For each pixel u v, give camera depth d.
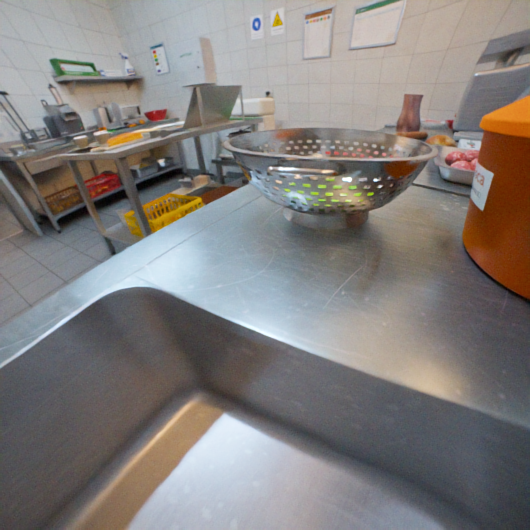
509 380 0.156
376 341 0.198
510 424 0.136
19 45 2.005
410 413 0.185
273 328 0.216
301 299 0.241
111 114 2.549
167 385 0.400
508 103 0.988
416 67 1.569
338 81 1.883
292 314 0.227
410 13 1.432
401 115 1.032
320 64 1.847
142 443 0.370
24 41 2.020
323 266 0.278
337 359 0.188
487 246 0.234
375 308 0.226
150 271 0.288
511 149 0.177
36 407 0.222
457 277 0.251
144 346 0.331
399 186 0.259
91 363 0.268
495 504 0.215
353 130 0.383
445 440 0.186
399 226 0.340
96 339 0.267
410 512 0.287
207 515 0.296
